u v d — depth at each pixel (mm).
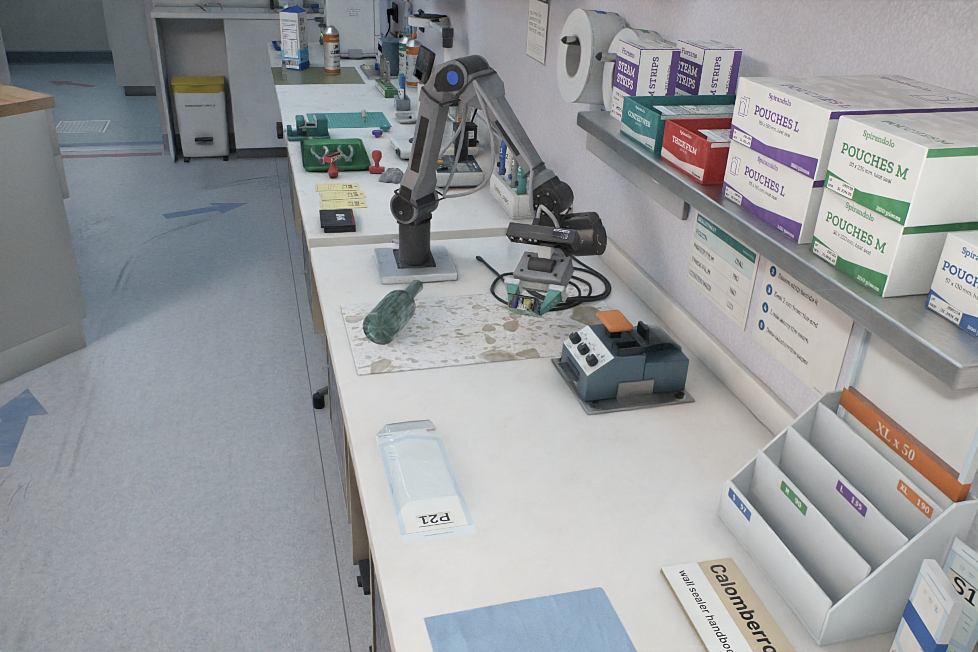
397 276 1630
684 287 1477
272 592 2099
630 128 1130
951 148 643
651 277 1593
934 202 662
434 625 877
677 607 915
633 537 1013
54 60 7885
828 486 947
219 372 3030
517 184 1970
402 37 3294
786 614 912
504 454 1152
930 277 704
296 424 2758
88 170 5045
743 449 1187
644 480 1113
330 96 3080
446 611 896
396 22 4017
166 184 4875
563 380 1336
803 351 1156
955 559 845
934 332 647
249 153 5400
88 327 3290
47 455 2555
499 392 1295
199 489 2443
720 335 1372
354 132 2640
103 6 7789
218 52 5288
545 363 1382
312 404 2866
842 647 875
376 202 2058
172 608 2039
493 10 2466
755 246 839
